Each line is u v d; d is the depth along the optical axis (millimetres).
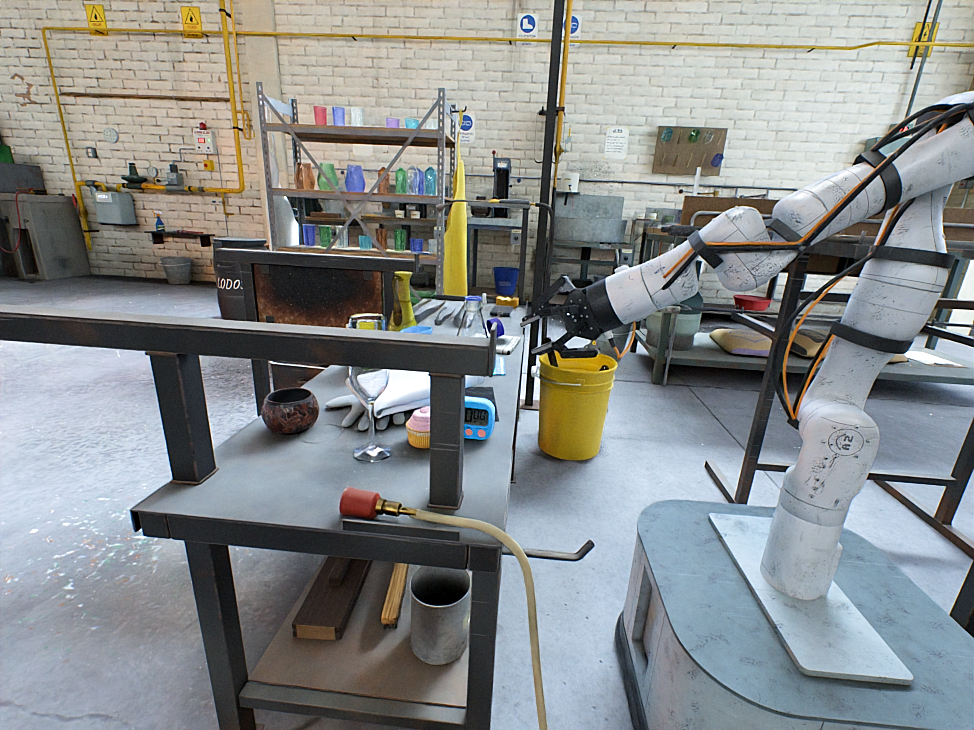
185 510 559
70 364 2486
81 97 4797
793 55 4159
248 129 4604
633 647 899
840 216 552
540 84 4401
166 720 811
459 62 4404
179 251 5201
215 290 4770
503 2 4228
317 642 830
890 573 828
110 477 1505
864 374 687
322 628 826
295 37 4459
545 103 4447
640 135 4460
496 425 828
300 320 1497
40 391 2129
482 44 4341
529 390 2214
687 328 2668
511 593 1123
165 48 4587
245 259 1441
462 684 769
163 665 907
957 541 1377
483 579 617
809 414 702
